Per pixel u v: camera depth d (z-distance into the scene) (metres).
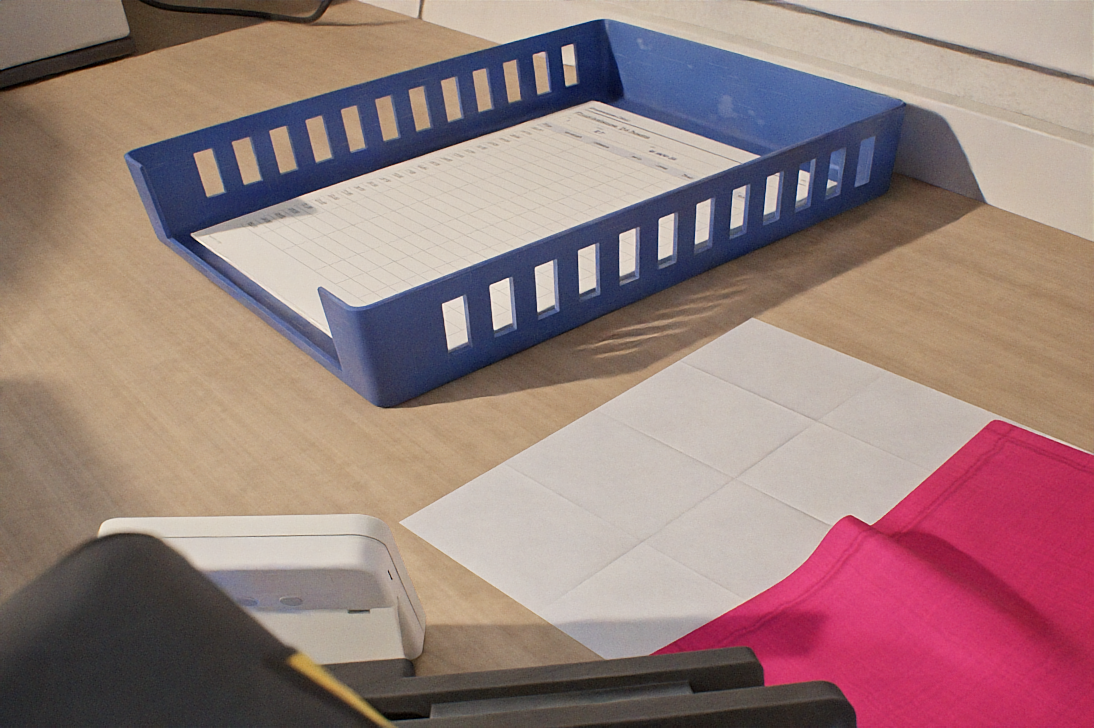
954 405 0.478
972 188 0.639
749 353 0.521
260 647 0.066
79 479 0.470
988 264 0.579
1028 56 0.540
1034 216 0.615
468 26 0.958
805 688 0.167
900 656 0.362
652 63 0.762
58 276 0.629
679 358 0.522
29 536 0.439
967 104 0.623
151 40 1.022
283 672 0.065
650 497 0.440
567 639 0.381
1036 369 0.497
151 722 0.058
